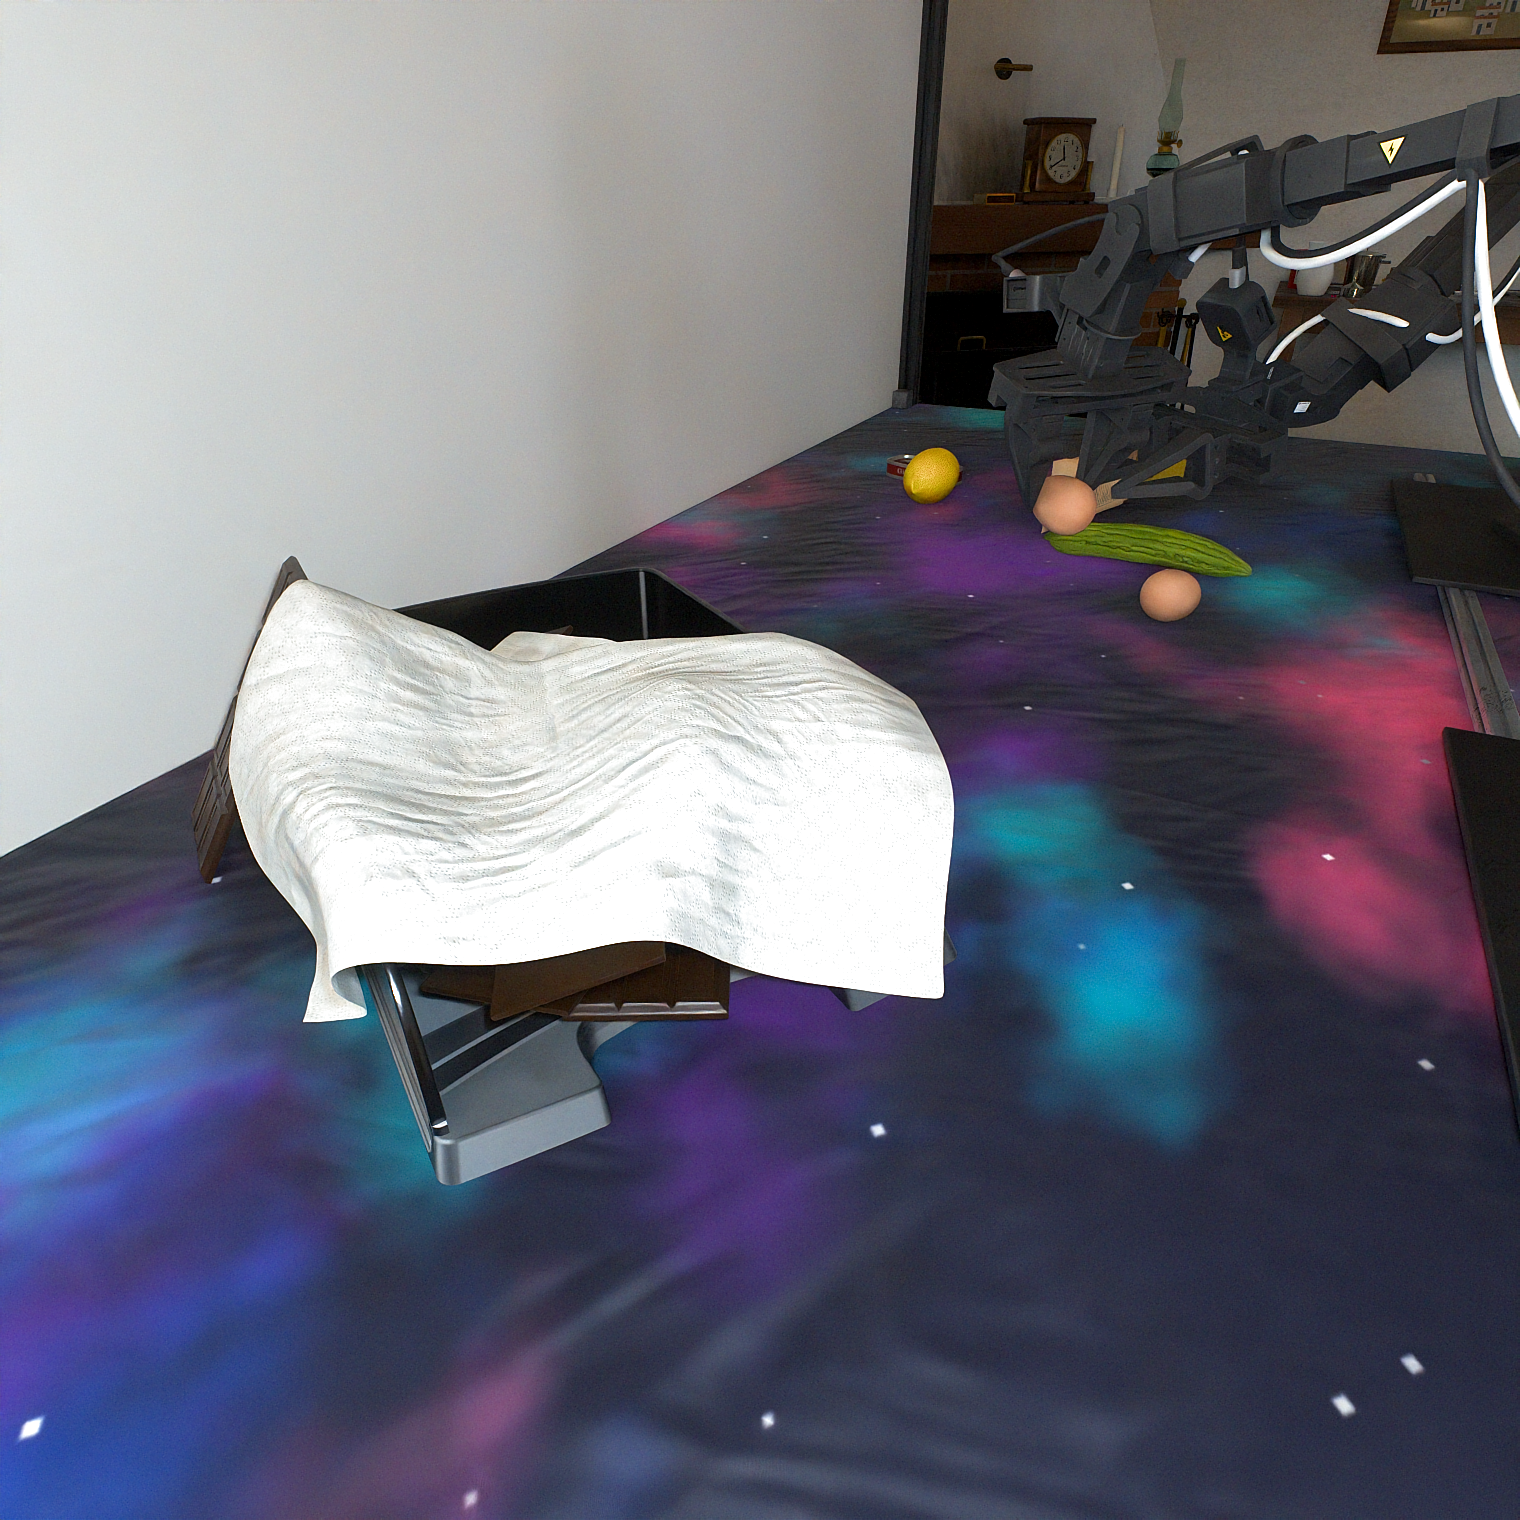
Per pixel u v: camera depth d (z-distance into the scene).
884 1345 0.316
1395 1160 0.375
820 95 1.198
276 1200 0.363
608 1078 0.413
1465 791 0.554
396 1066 0.419
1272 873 0.533
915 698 0.718
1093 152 3.264
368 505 0.728
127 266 0.540
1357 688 0.728
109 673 0.584
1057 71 3.165
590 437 0.948
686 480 1.126
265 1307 0.328
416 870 0.387
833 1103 0.401
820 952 0.444
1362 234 0.510
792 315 1.267
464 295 0.764
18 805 0.554
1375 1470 0.283
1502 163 0.477
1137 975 0.464
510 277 0.804
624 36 0.858
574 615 0.666
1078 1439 0.292
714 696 0.472
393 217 0.689
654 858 0.393
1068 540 0.982
